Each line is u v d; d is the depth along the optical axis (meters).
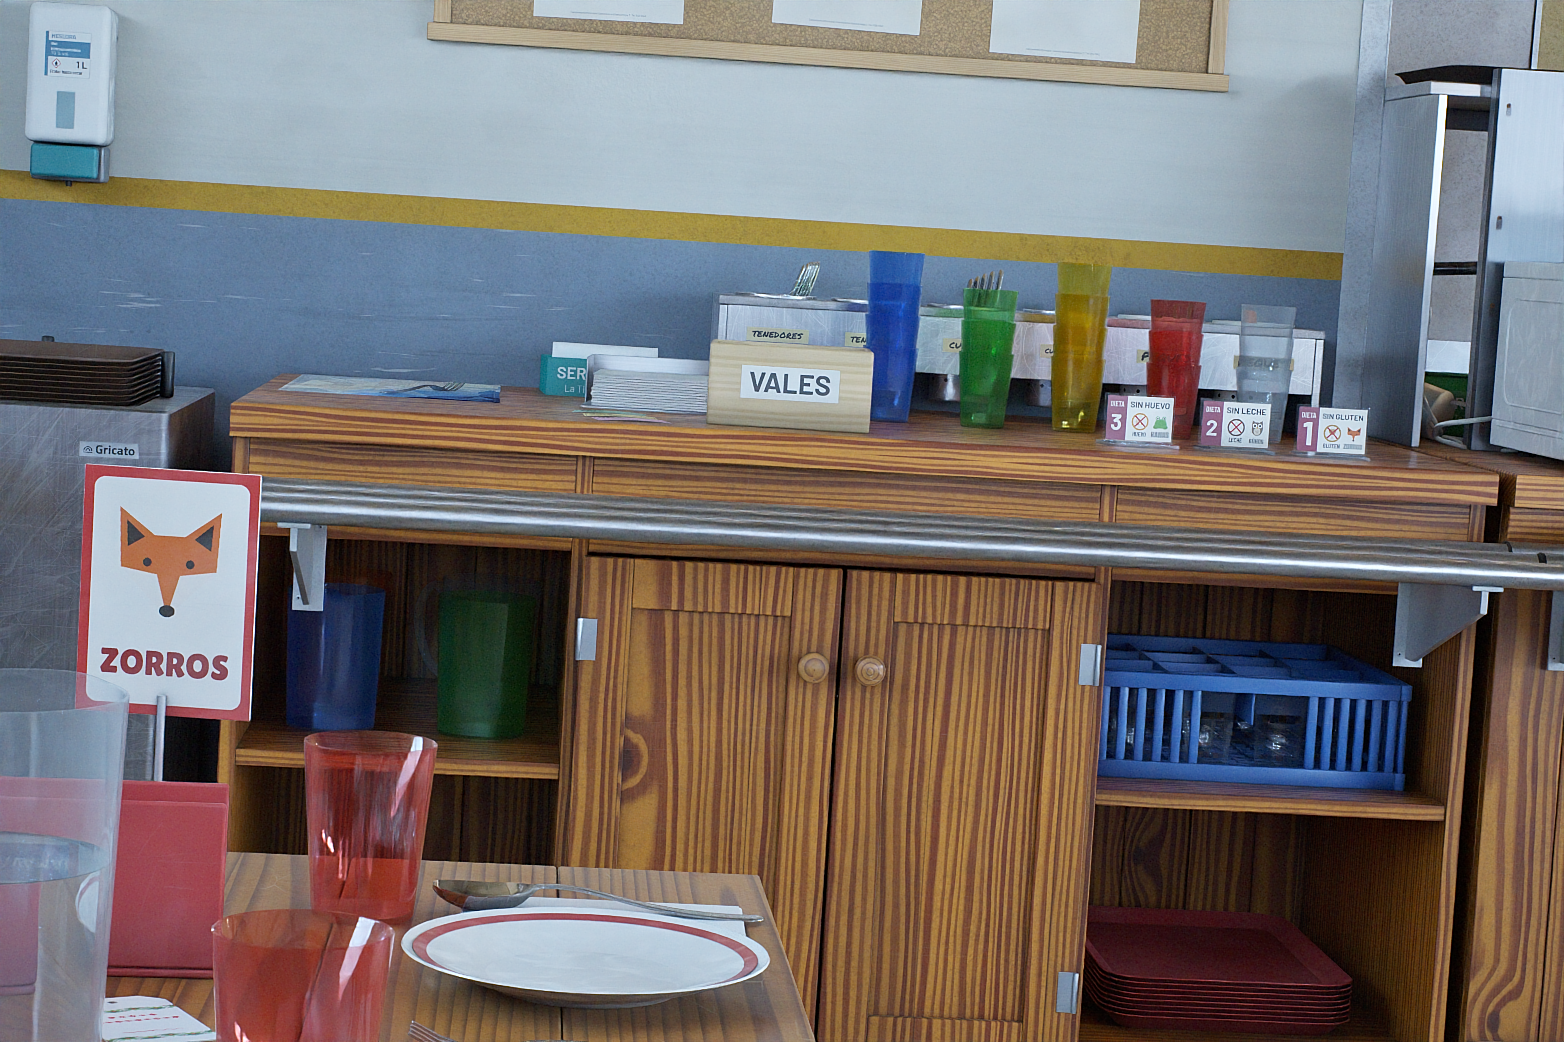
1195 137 4.544
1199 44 4.516
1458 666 3.917
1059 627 3.852
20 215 4.425
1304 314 4.581
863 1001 3.875
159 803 1.589
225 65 4.428
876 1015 3.883
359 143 4.453
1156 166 4.544
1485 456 4.206
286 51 4.433
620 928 1.710
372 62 4.444
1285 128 4.553
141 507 1.784
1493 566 3.542
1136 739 3.998
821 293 4.523
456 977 1.636
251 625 1.786
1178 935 4.374
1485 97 4.336
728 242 4.506
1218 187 4.554
